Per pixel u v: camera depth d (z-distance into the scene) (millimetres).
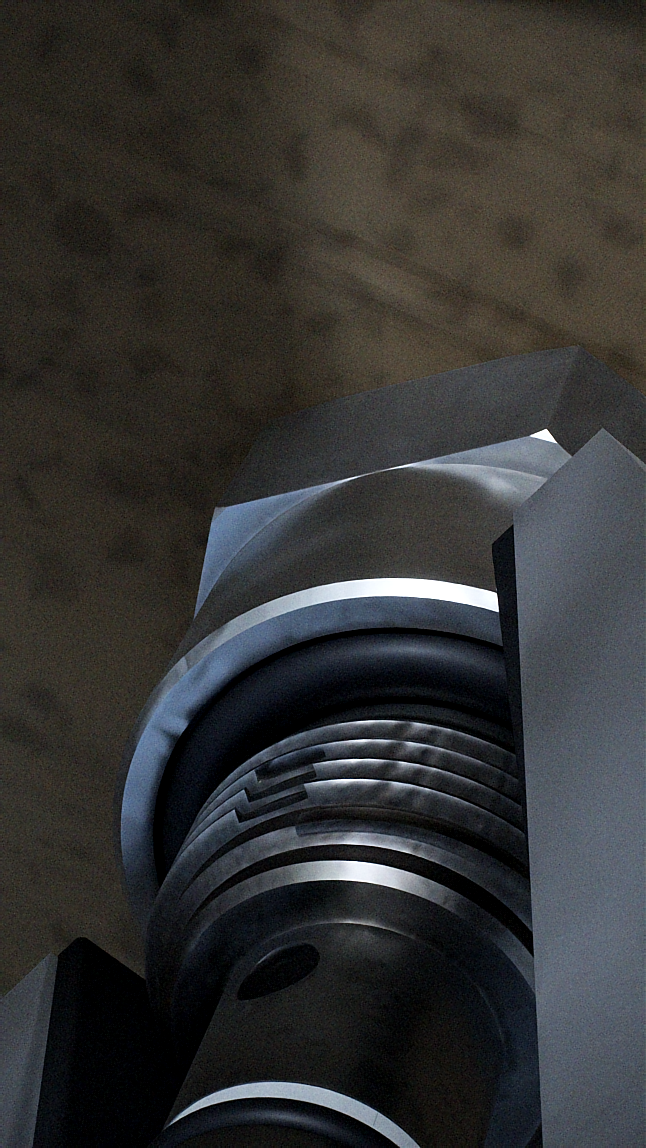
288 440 158
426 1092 119
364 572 137
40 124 159
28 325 164
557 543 124
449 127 154
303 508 149
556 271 156
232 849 129
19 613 173
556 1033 93
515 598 126
